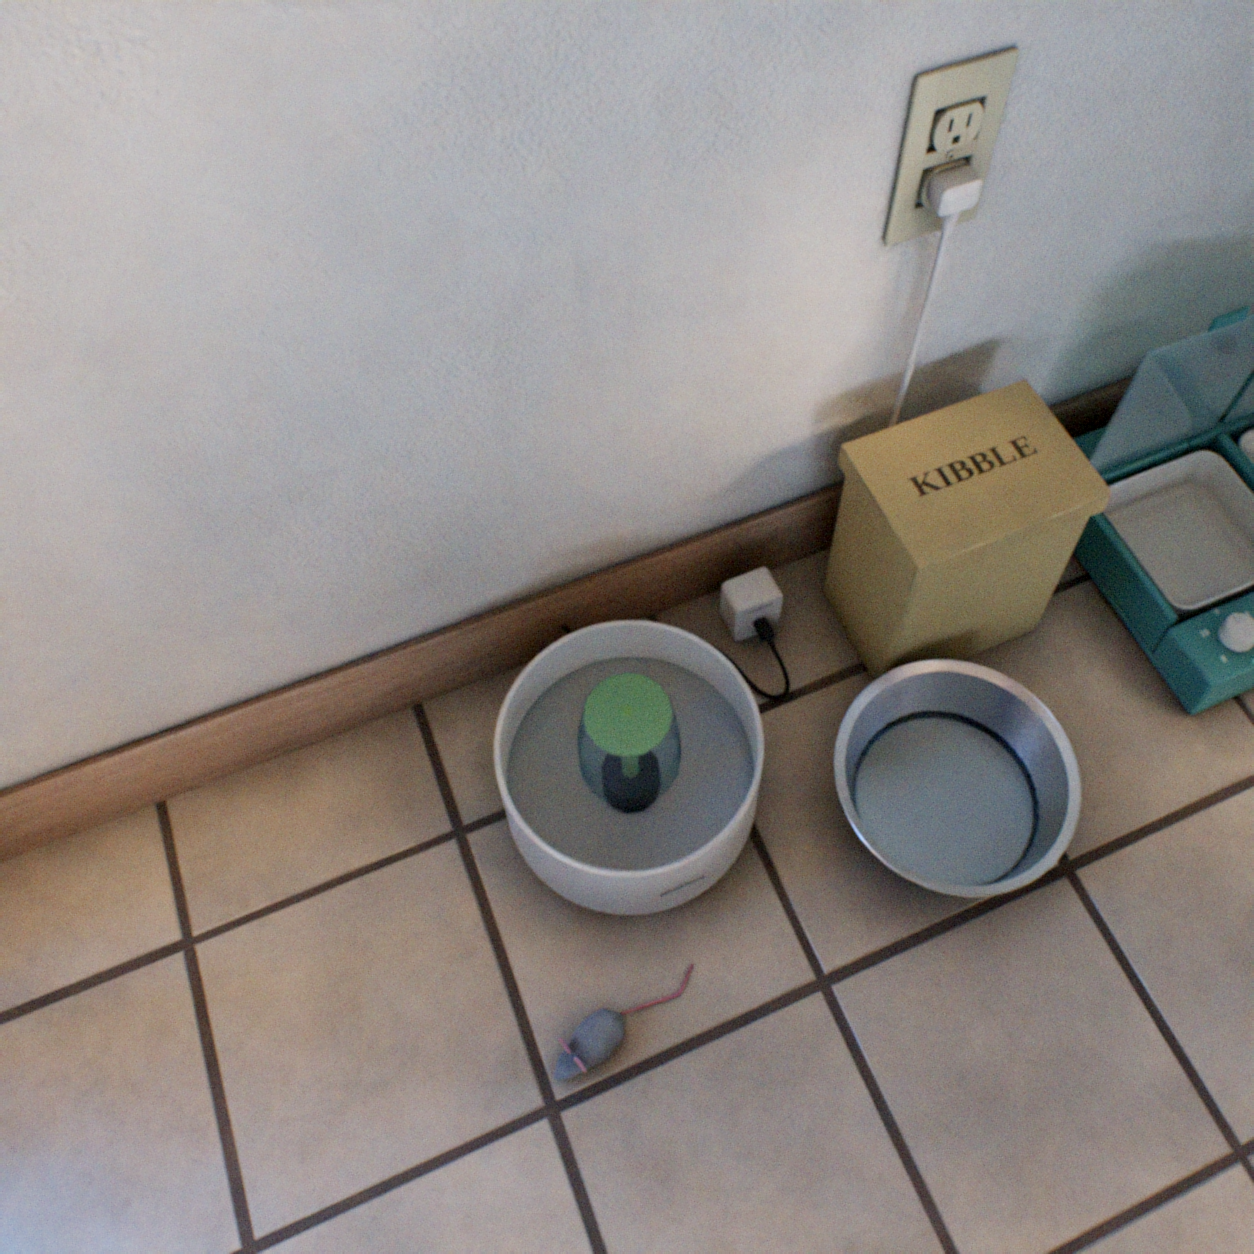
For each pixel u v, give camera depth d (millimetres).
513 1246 729
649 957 823
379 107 553
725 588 930
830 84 652
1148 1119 769
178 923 834
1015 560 844
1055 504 810
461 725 915
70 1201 741
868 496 821
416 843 866
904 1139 763
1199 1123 768
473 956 822
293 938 828
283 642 827
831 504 968
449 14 533
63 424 615
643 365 763
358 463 724
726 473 892
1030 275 860
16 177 509
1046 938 831
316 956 822
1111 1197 745
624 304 715
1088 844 868
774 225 716
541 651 942
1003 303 873
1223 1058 790
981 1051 791
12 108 487
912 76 671
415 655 888
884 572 846
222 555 737
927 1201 745
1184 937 832
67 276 553
